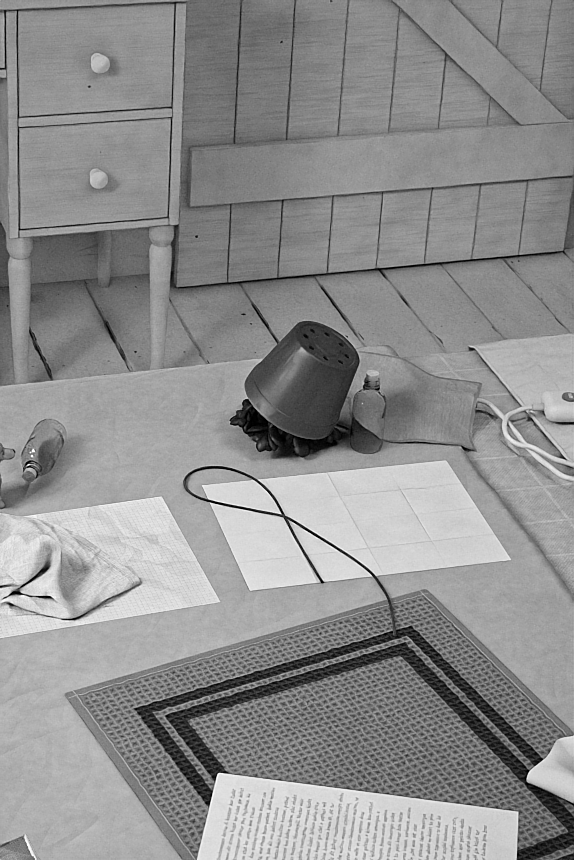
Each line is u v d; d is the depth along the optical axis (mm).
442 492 2319
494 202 4161
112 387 2468
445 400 2456
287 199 4000
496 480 2369
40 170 3386
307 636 2063
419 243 4153
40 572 2122
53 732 1913
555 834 1829
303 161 3948
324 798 1850
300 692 1983
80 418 2412
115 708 1944
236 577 2150
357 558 2193
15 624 2054
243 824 1814
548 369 2594
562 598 2153
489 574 2184
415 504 2294
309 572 2165
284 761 1892
